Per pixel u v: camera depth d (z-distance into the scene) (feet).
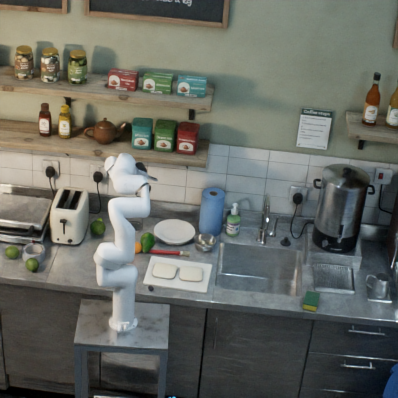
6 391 15.003
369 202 14.300
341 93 13.356
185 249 14.103
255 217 14.629
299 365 13.596
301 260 14.134
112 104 13.851
